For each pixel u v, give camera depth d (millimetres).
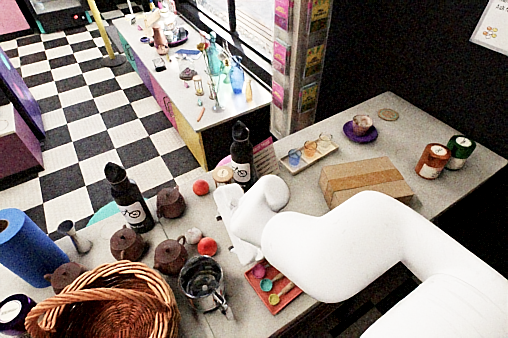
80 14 4259
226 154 2248
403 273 1781
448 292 254
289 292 811
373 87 1547
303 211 994
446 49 1167
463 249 273
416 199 1019
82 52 3818
